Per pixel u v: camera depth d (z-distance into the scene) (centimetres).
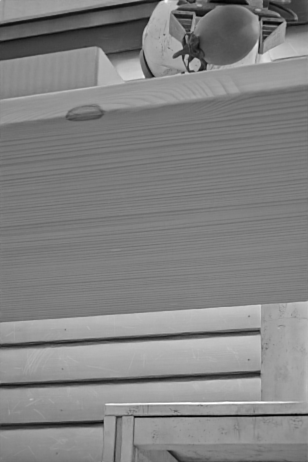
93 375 308.3
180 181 87.8
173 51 131.1
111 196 91.2
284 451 162.3
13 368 317.7
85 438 302.3
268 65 74.5
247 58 130.9
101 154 83.8
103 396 305.1
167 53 131.4
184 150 82.6
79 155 84.1
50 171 87.0
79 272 109.1
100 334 312.3
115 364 307.4
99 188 89.8
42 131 80.6
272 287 111.0
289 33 328.1
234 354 296.7
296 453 163.4
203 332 303.1
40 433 307.4
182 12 115.2
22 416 311.1
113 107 77.5
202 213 93.8
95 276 110.0
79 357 311.9
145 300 116.5
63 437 304.6
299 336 157.2
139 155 83.7
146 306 118.4
